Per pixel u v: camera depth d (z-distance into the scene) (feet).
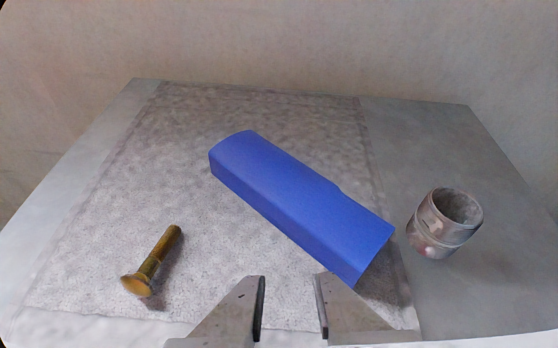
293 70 1.355
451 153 1.059
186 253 0.686
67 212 0.759
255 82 1.409
